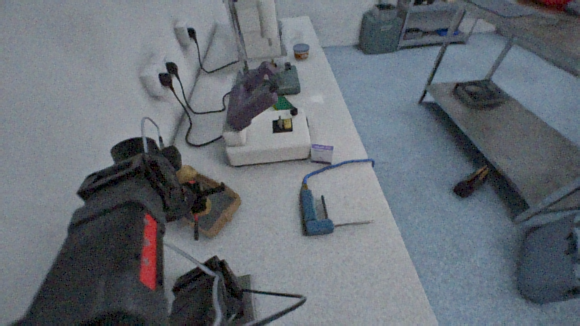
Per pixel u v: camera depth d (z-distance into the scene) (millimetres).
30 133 341
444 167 1741
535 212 1289
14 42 332
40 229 340
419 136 1978
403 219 1479
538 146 1575
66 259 141
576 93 2269
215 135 757
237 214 558
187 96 917
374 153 1873
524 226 1409
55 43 394
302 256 484
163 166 291
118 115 525
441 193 1592
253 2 944
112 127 503
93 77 466
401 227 1444
